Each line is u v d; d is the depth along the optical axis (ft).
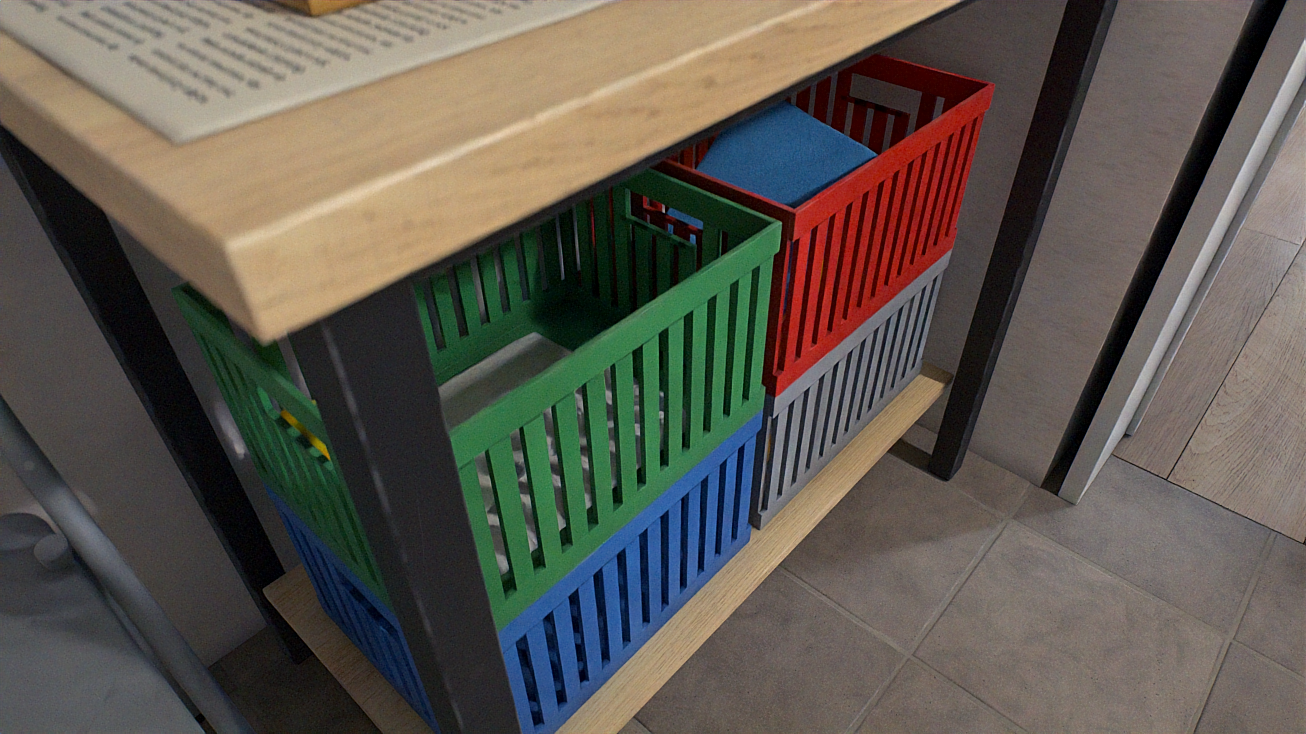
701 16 1.236
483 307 3.797
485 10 1.257
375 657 2.770
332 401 1.102
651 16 1.239
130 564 3.012
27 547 2.138
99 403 2.674
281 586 3.108
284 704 3.370
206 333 2.054
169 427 2.576
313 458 1.925
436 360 2.877
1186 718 3.288
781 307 2.594
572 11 1.249
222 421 3.039
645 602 2.799
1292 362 4.980
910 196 2.942
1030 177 3.174
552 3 1.281
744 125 2.839
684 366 2.927
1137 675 3.432
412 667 2.369
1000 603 3.705
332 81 1.038
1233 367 4.950
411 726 2.686
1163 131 3.050
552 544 2.144
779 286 2.544
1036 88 3.282
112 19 1.240
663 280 2.785
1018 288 3.524
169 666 2.181
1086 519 4.072
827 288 2.748
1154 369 4.084
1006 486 4.239
